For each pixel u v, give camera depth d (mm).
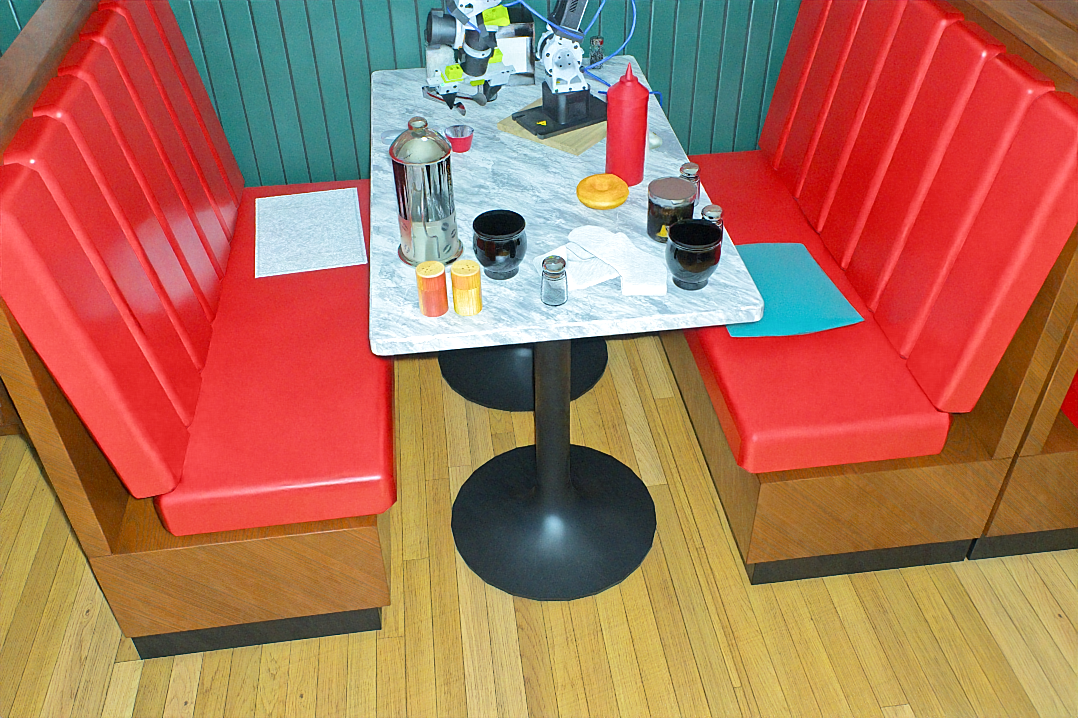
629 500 2252
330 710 1874
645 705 1875
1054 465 1942
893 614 2033
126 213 1717
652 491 2308
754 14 2489
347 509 1756
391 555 2166
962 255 1754
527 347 2623
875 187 2072
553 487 2126
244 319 2086
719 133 2687
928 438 1849
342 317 2088
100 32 1827
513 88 2306
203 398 1887
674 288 1657
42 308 1417
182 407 1788
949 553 2115
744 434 1822
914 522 1998
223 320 2083
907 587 2087
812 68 2357
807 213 2357
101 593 2095
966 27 1799
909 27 1949
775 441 1808
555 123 2097
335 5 2334
